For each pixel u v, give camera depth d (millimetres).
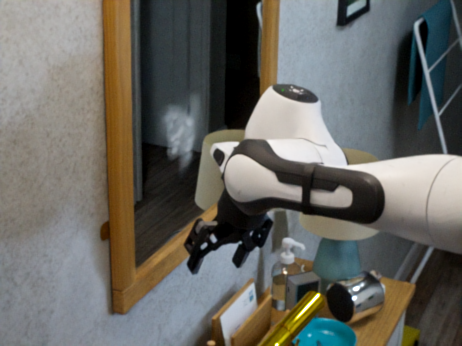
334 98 2309
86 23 1168
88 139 1227
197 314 1707
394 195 971
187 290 1641
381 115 2844
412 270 3833
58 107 1144
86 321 1312
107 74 1226
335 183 1004
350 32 2342
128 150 1290
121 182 1287
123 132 1266
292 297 1864
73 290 1261
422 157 990
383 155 2976
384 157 2996
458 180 924
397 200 970
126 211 1317
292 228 2172
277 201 1069
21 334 1156
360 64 2493
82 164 1224
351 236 1916
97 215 1287
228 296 1846
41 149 1126
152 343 1540
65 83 1149
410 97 2881
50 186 1160
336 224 1911
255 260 1961
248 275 1937
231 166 1115
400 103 3085
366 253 3004
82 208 1245
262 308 1804
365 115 2648
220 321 1715
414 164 978
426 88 2880
